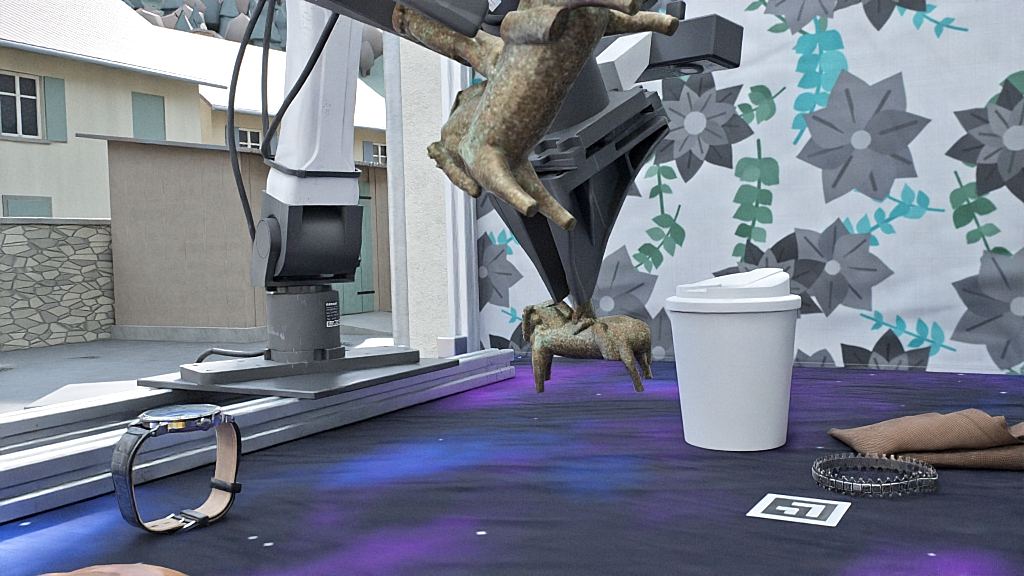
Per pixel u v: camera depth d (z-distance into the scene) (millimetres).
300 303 757
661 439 631
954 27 886
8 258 10597
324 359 770
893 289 926
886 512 450
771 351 582
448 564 393
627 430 665
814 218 960
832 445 598
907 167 913
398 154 2105
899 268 922
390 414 758
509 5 485
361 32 716
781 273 618
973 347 892
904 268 919
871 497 474
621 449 604
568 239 512
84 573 260
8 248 10598
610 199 544
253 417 624
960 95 887
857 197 938
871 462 530
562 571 381
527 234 538
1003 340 879
